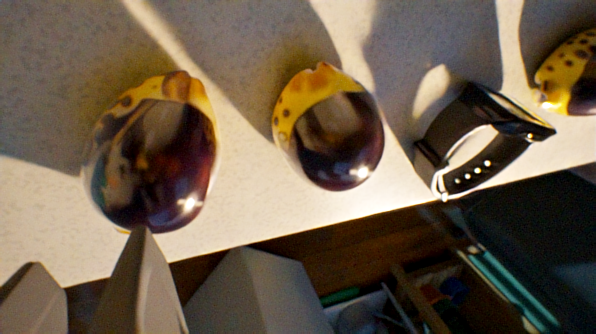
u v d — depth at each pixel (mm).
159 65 129
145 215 114
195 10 123
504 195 1527
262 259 1412
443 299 1894
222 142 158
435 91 190
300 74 135
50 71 118
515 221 1434
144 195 111
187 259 1389
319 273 1802
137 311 51
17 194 137
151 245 71
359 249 1813
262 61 143
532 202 1446
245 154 167
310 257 1692
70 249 161
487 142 235
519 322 1755
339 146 132
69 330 1372
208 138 125
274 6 133
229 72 141
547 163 282
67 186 143
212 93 143
